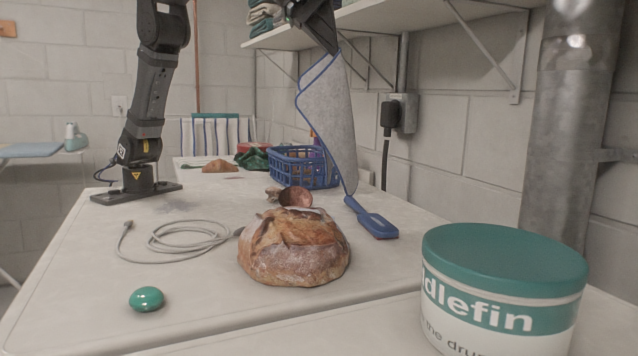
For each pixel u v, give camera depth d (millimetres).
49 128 2301
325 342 393
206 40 2558
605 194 642
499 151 836
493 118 847
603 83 569
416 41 1075
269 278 496
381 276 538
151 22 726
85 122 2369
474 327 347
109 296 466
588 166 592
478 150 891
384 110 1099
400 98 1084
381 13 840
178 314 433
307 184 1028
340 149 640
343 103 638
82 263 548
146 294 437
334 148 634
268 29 1497
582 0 553
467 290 346
